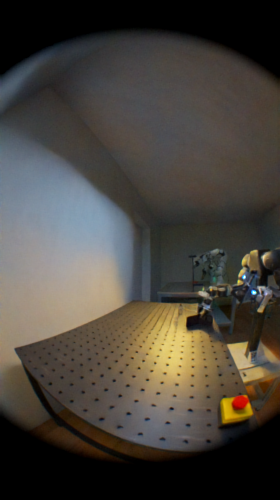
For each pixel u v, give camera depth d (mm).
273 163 831
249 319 1564
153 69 285
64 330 589
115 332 624
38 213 524
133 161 1371
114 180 1324
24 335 346
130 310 1057
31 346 308
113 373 288
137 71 308
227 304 2749
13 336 290
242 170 1203
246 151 876
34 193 487
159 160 1339
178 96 507
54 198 619
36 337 403
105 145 1090
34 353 274
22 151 355
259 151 783
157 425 81
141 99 572
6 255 355
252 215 2500
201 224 3459
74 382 207
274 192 1374
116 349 450
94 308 898
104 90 460
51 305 552
